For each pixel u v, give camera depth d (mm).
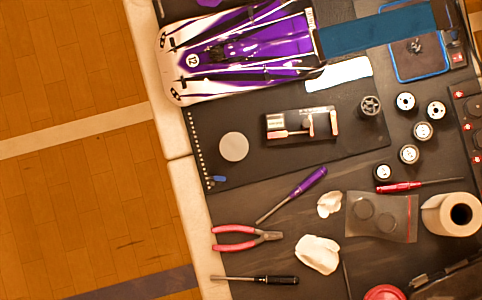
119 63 3351
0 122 3339
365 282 2577
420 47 2596
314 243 2570
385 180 2564
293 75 2538
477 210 2360
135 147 3337
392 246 2582
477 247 2583
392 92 2602
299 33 2540
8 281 3314
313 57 2539
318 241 2573
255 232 2573
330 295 2575
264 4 2550
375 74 2604
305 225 2584
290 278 2559
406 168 2592
